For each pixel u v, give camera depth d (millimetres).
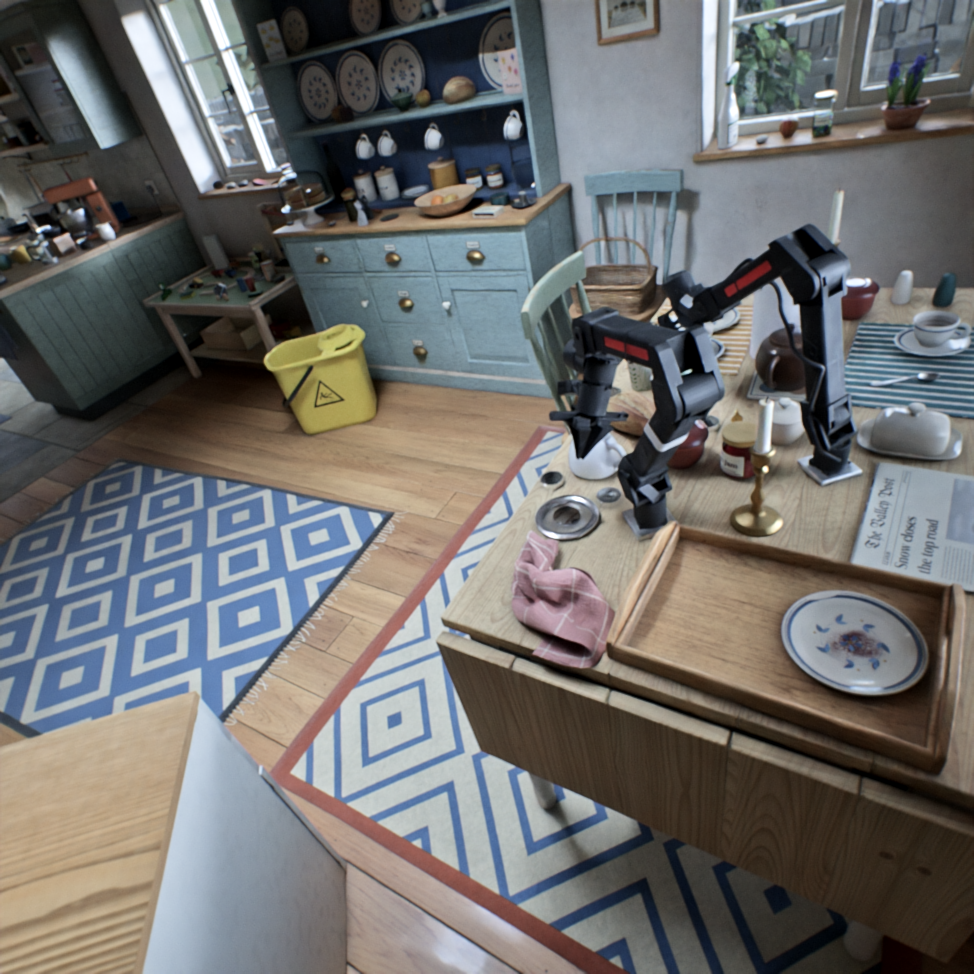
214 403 3913
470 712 1267
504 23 2546
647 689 947
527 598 1117
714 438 1372
